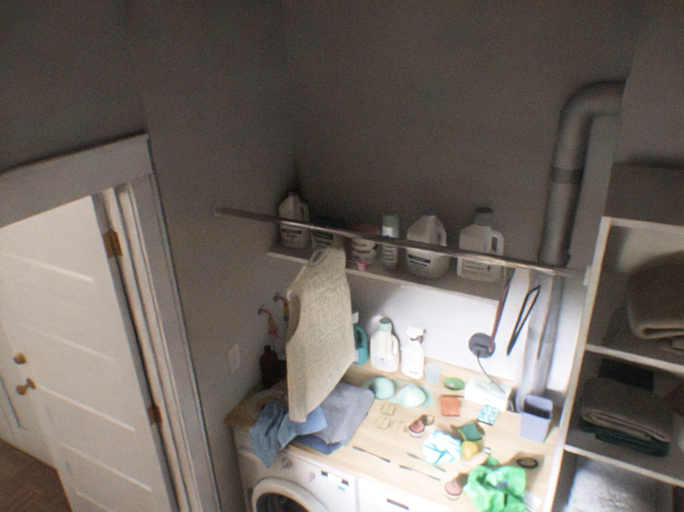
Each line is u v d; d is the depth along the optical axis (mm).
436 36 1871
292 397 1824
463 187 2052
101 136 1495
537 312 2010
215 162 1915
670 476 1330
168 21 1610
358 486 2080
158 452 2139
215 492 2286
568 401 1374
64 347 2139
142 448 2171
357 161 2229
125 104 1548
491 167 1967
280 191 2331
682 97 1364
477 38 1810
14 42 1240
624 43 1616
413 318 2423
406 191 2176
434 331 2396
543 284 1951
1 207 1263
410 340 2390
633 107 1425
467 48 1838
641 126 1434
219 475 2297
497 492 1765
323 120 2227
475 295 1905
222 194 1982
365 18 1966
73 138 1419
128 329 1881
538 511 1787
